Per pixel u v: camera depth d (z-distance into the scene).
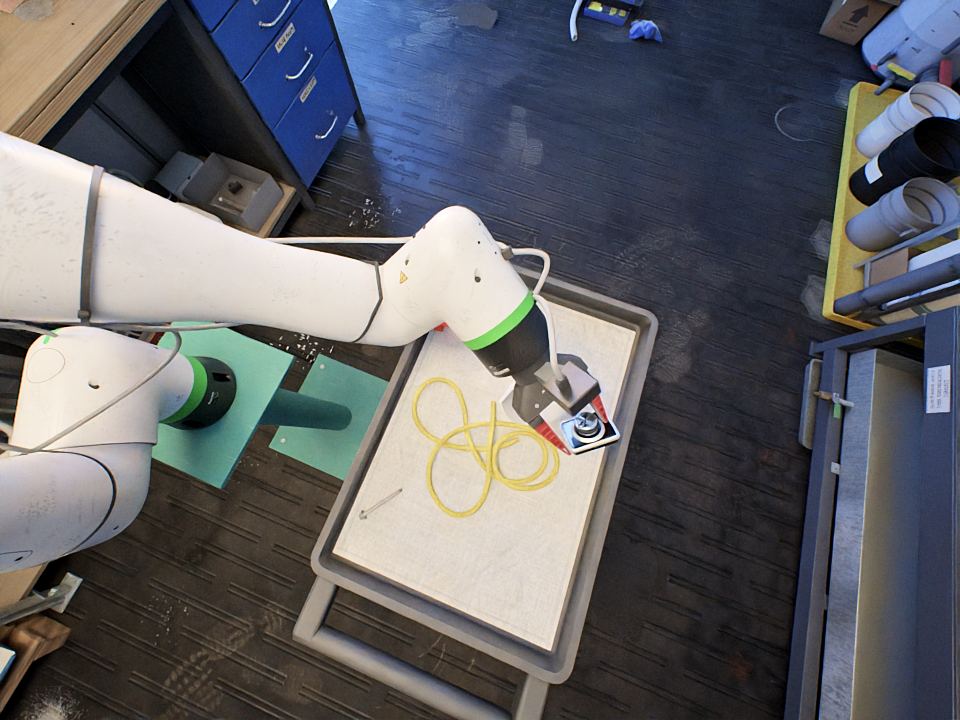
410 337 0.422
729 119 1.839
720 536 1.300
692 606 1.240
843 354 1.388
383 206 1.692
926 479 0.989
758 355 1.490
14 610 1.095
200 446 0.642
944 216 1.448
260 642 1.210
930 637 0.876
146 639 1.212
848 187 1.708
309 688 1.175
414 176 1.740
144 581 1.260
